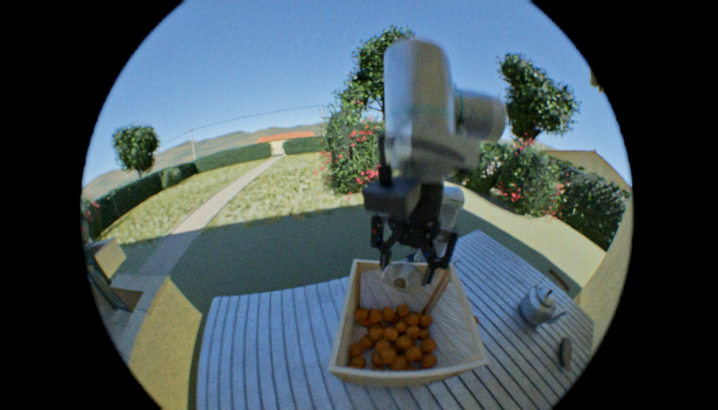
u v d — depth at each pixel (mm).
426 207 180
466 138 133
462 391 220
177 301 652
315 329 487
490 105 161
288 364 353
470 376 259
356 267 431
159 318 385
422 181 178
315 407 228
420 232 203
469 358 189
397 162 173
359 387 296
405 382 266
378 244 266
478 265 744
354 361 346
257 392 224
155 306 396
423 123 143
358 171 3081
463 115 190
